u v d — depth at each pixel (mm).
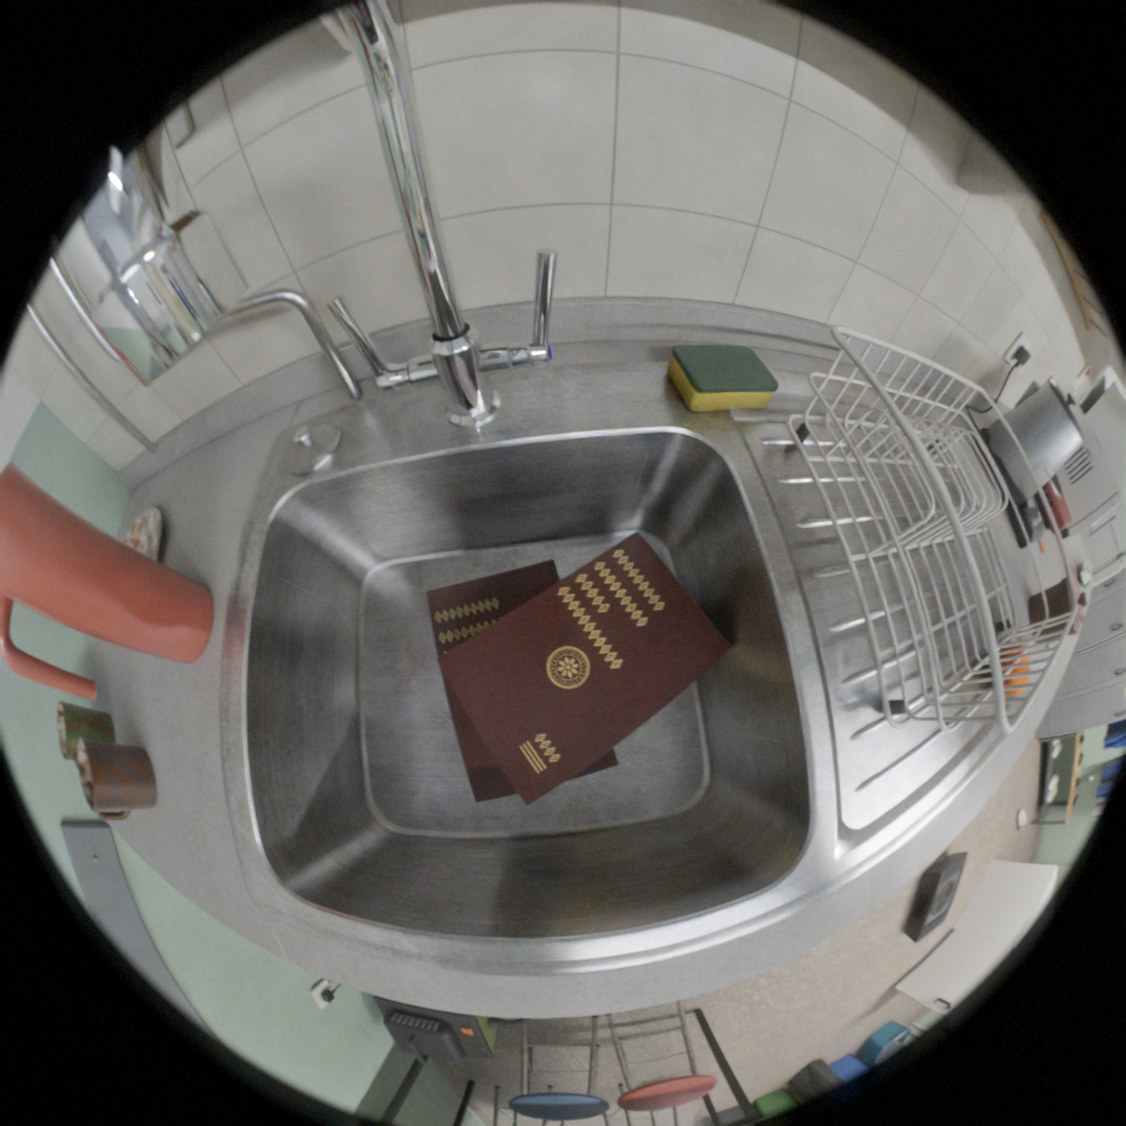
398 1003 350
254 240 134
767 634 230
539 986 114
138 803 101
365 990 93
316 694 280
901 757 165
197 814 139
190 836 126
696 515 332
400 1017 300
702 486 307
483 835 293
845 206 144
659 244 231
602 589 295
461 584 342
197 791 149
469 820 301
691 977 111
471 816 303
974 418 339
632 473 325
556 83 84
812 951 528
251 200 97
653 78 74
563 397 288
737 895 143
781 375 310
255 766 176
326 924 120
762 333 312
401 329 275
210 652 202
